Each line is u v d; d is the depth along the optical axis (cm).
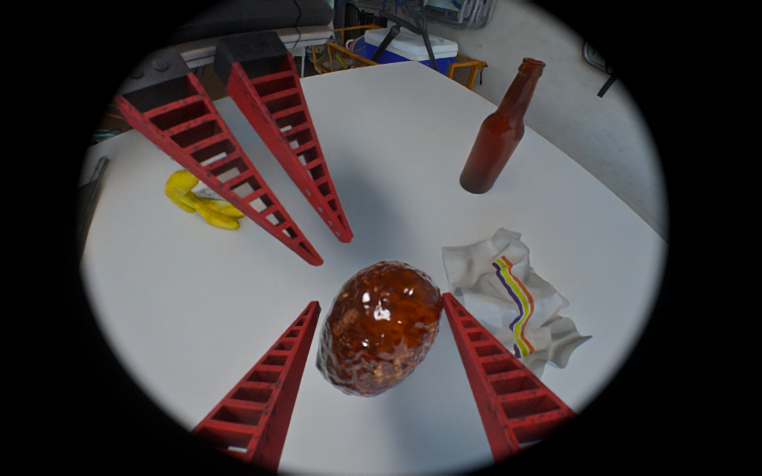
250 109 8.1
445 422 20.8
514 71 93.5
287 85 8.8
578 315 26.7
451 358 24.8
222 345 25.5
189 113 6.7
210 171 6.8
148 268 31.4
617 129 66.9
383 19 151.9
